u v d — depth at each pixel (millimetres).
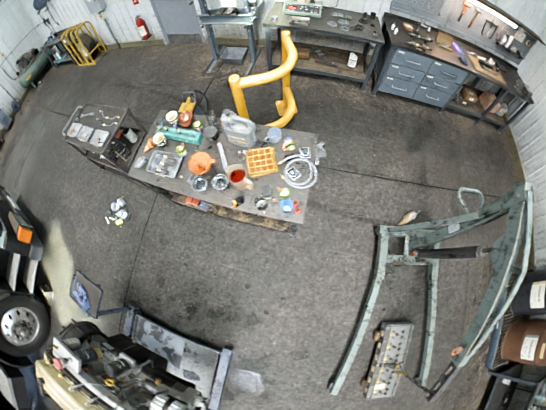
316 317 1570
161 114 1613
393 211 2036
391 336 1266
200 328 1497
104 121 1608
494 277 624
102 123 1597
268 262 1840
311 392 1155
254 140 1420
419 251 1468
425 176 2210
